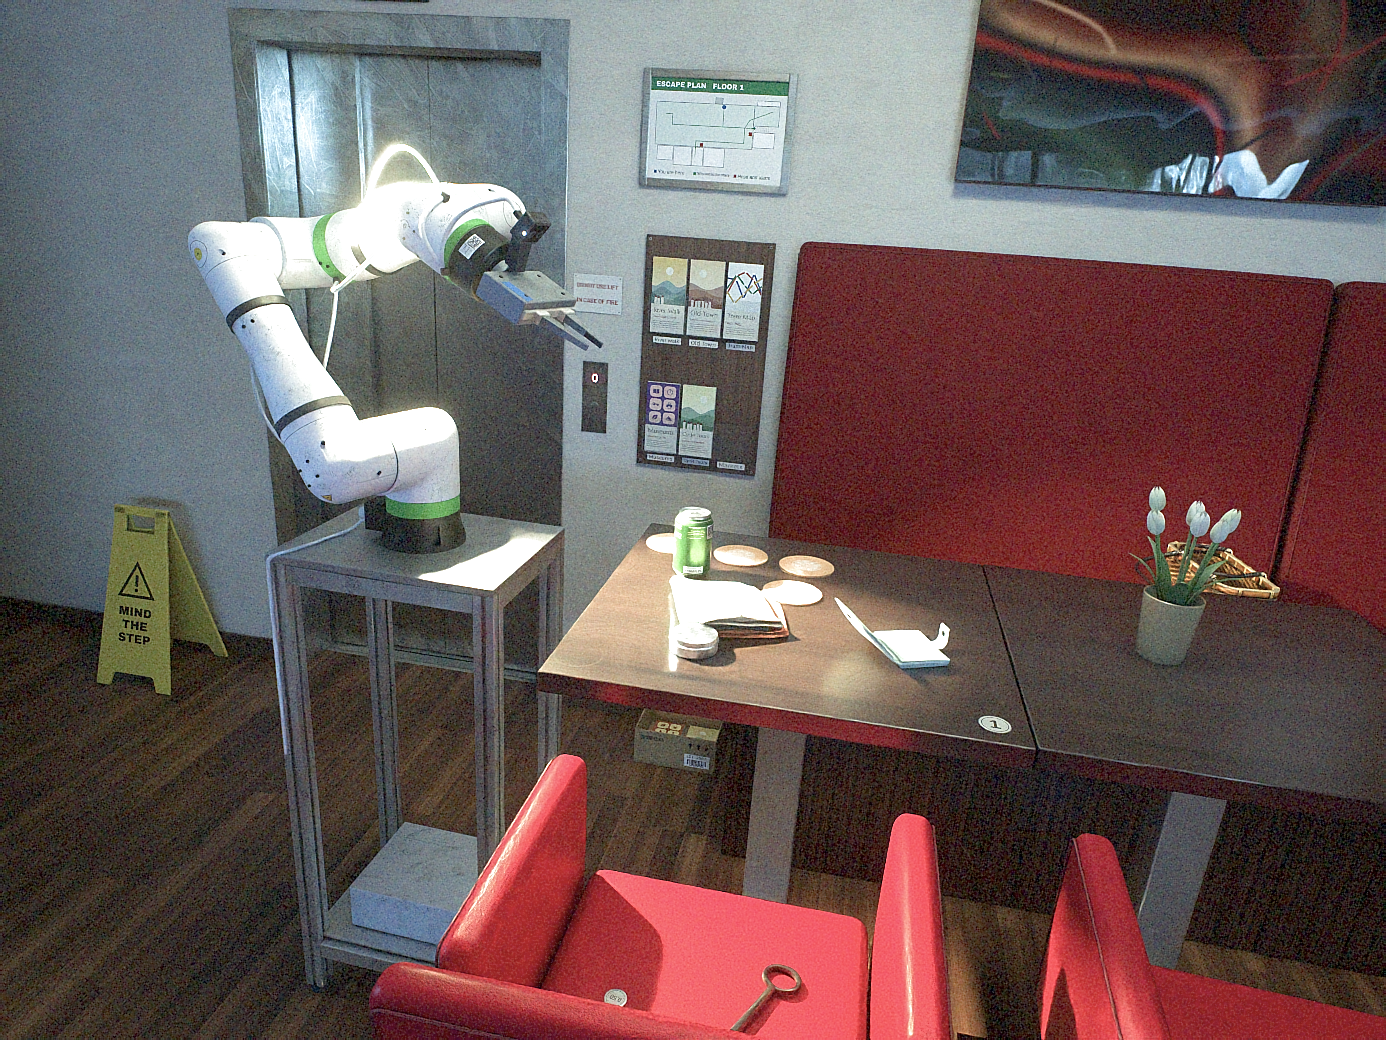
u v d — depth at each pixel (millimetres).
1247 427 2301
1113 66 2192
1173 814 1414
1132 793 2163
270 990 1944
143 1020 1855
